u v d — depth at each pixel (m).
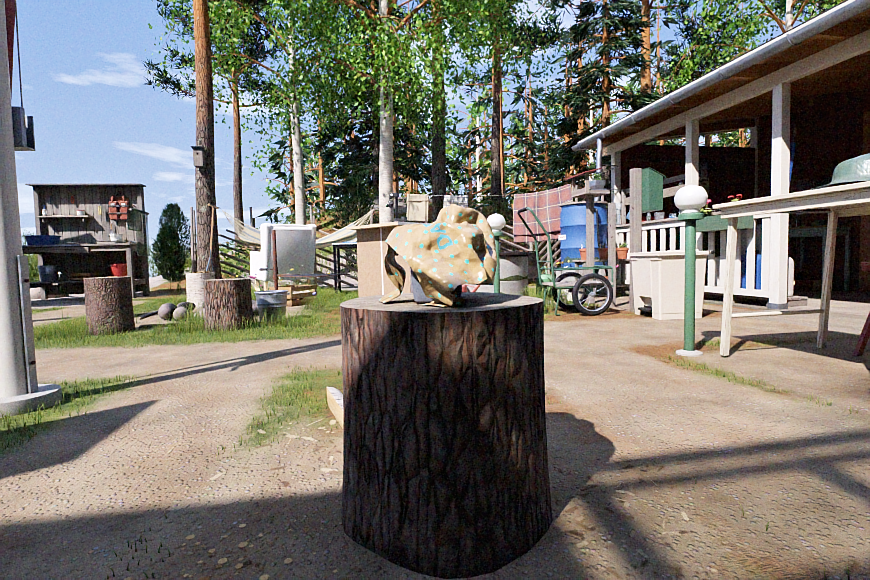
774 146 3.780
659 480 0.998
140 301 6.330
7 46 1.589
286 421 1.425
